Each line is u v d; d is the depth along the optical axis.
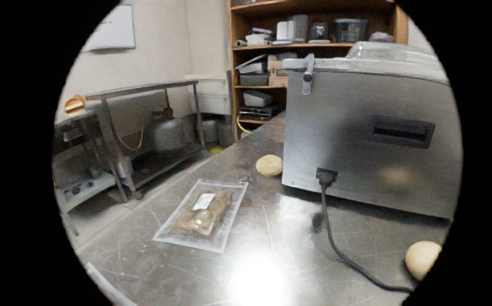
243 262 0.316
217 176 0.584
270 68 1.653
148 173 1.636
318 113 0.388
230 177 0.577
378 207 0.434
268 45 1.643
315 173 0.449
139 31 1.766
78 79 1.328
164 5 1.944
